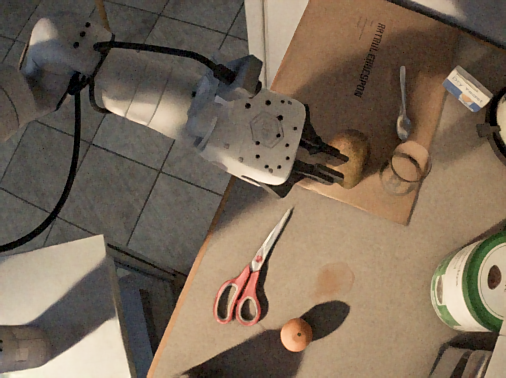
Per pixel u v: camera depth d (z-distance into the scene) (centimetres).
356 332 75.8
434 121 84.3
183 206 176.8
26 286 95.1
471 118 84.7
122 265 115.1
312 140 57.3
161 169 181.0
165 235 174.2
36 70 46.4
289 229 80.8
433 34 89.1
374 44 88.8
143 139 184.2
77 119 44.8
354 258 79.1
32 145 185.9
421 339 74.9
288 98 55.5
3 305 94.1
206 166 180.4
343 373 74.2
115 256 102.7
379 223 80.4
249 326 76.9
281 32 127.3
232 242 80.6
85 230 176.0
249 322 76.0
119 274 171.1
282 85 87.1
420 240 79.3
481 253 62.0
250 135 52.8
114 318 92.9
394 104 85.4
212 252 80.3
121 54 48.2
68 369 90.3
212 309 77.8
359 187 81.7
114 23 199.3
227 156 52.0
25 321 93.1
